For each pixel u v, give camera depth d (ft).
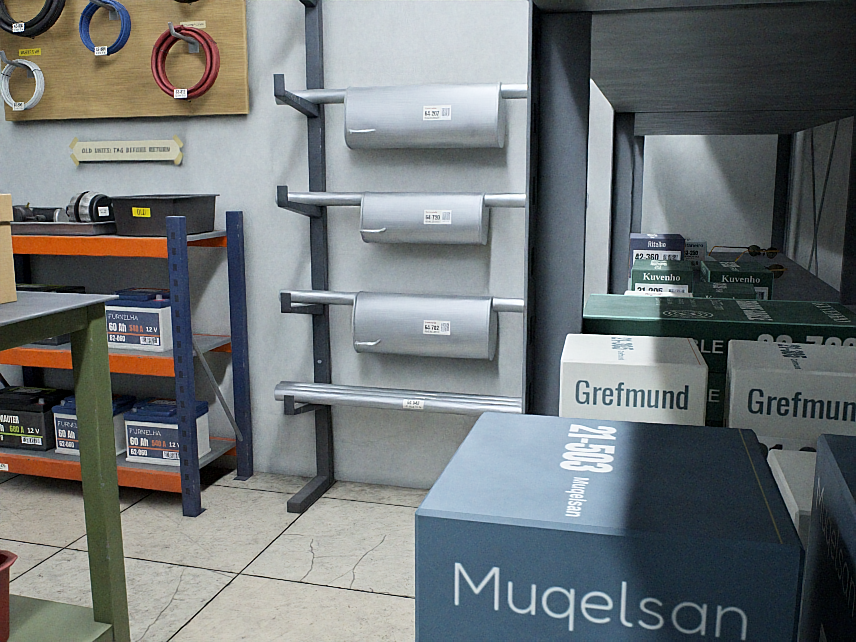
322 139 9.315
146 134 10.105
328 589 7.518
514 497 0.749
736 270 4.368
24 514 9.158
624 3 1.772
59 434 9.774
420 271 9.467
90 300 5.083
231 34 9.422
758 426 1.496
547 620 0.708
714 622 0.672
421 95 8.605
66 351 9.237
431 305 8.965
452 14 8.877
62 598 7.337
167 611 7.129
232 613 7.101
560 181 1.951
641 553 0.677
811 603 0.903
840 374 1.440
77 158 10.314
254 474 10.404
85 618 5.522
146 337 9.232
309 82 9.196
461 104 8.485
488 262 9.237
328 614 7.088
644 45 2.360
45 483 10.085
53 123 10.433
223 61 9.504
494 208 9.115
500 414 1.010
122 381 10.815
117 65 9.877
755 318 2.134
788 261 7.228
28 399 9.829
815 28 2.063
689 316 2.165
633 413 1.543
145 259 10.408
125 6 9.717
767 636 0.663
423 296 9.064
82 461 5.282
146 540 8.520
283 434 10.305
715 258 7.482
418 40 9.022
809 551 0.940
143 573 7.811
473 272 9.302
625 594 0.687
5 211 4.922
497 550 0.708
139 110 9.900
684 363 1.518
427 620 0.737
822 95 3.850
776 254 7.383
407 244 9.453
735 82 3.318
